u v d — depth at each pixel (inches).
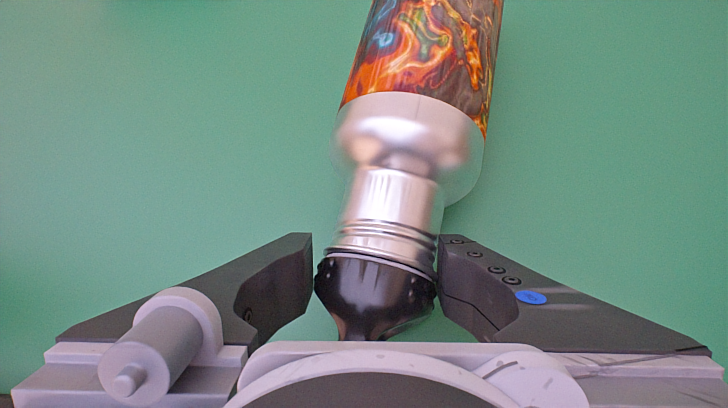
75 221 9.23
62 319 8.16
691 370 2.82
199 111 10.13
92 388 2.71
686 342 3.08
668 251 6.80
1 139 10.92
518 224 7.44
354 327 5.04
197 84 10.58
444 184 6.02
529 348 2.26
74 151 10.24
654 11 9.12
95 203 9.36
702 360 2.91
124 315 3.50
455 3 6.48
